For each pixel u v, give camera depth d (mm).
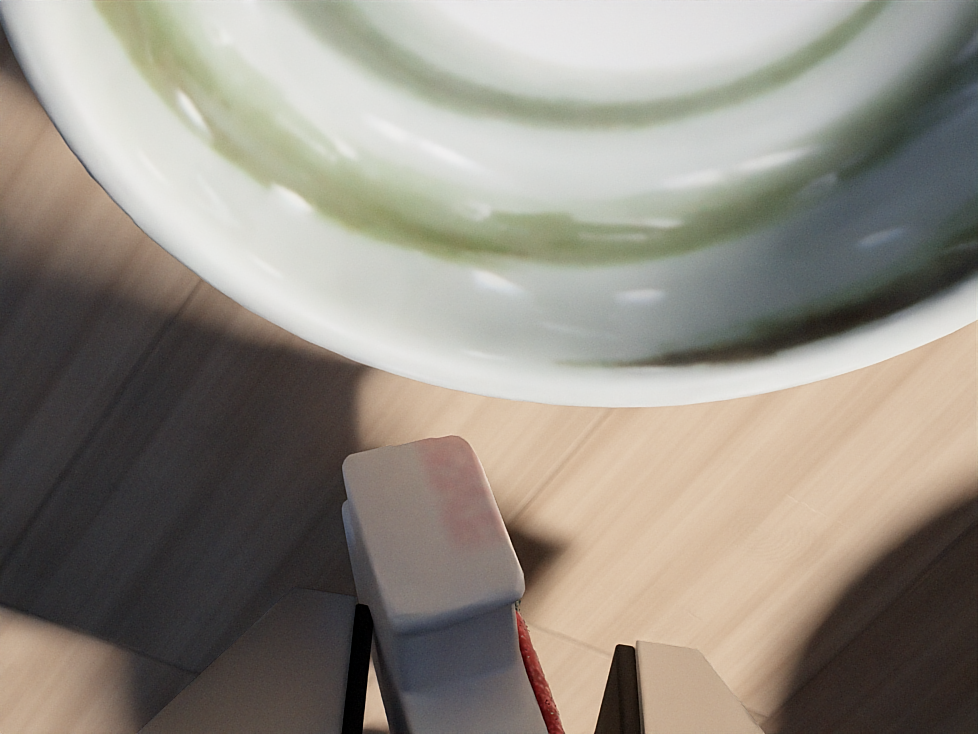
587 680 256
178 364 223
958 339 223
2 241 212
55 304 218
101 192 209
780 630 252
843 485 237
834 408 229
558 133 194
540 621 250
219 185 184
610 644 252
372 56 188
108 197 209
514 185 195
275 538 240
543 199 196
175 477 233
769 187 195
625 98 192
